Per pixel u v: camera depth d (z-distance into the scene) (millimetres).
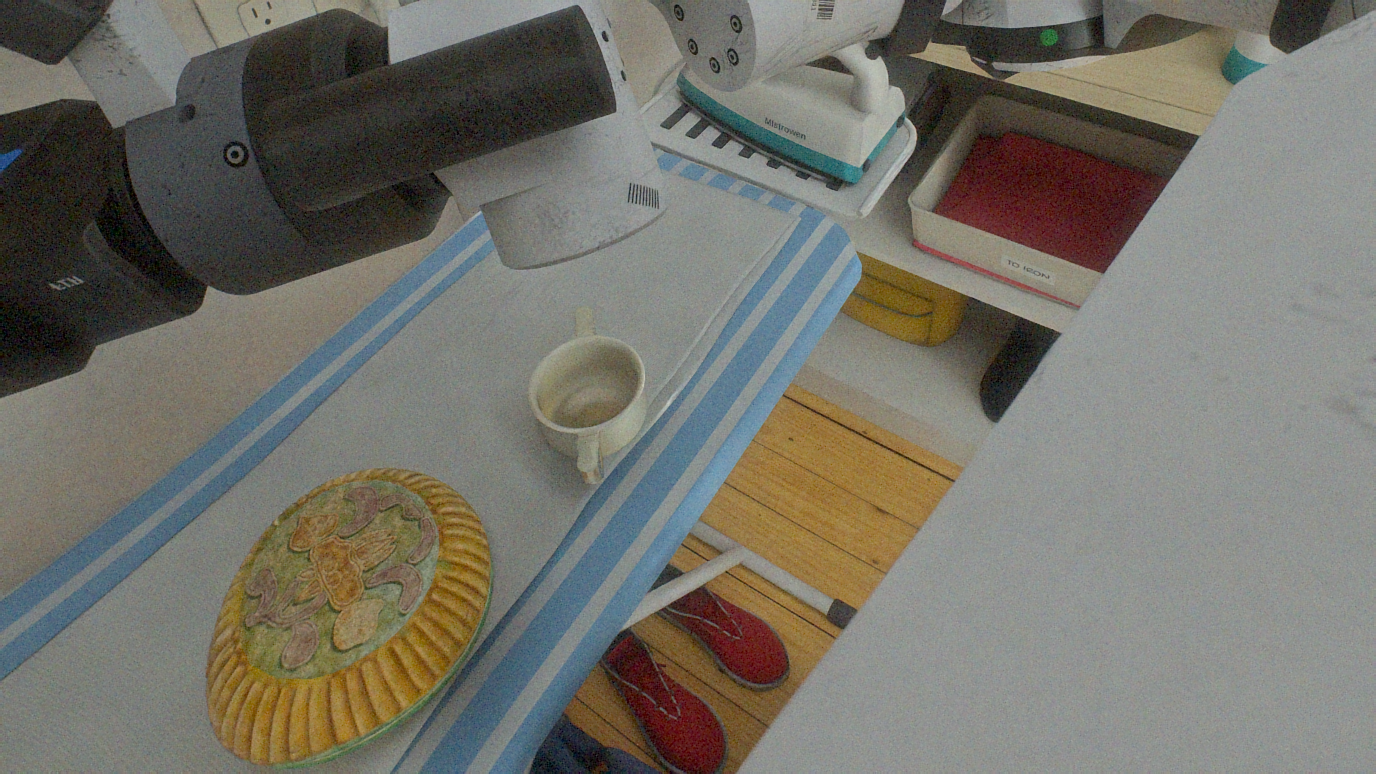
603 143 275
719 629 1233
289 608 435
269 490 582
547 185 269
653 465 588
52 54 227
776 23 316
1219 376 75
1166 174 1319
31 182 275
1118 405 82
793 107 821
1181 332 86
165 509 578
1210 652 52
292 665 417
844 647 74
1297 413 65
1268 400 69
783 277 720
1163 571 60
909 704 63
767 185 837
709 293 707
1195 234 103
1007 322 1632
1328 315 73
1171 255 102
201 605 525
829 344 1613
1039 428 87
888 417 1528
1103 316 99
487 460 596
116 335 278
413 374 658
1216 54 911
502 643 498
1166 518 64
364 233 270
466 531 481
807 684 73
